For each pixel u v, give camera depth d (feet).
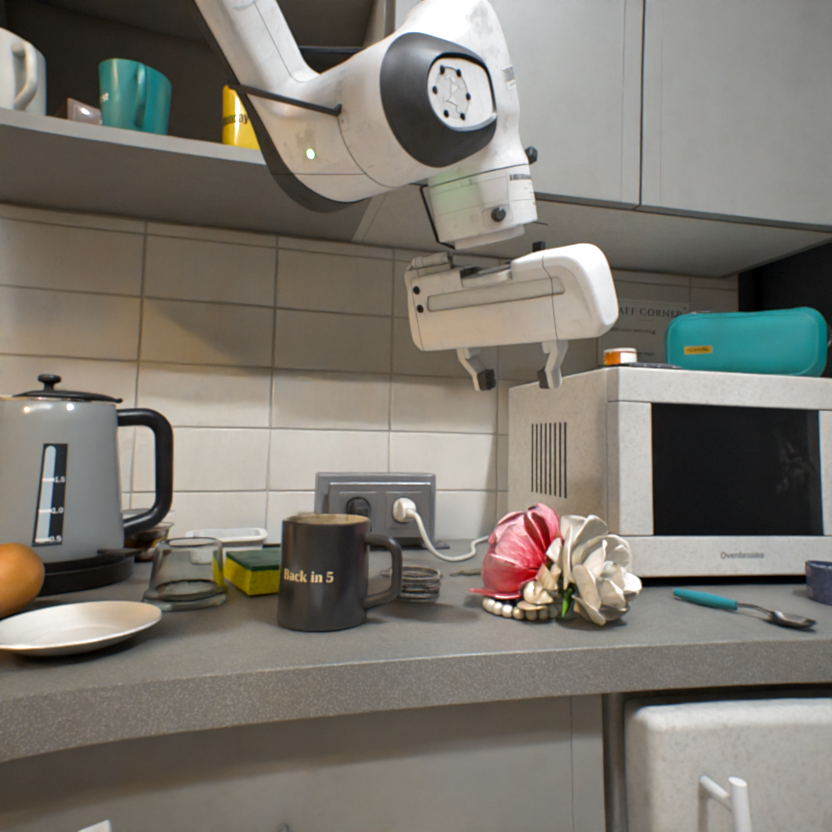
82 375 3.291
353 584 1.925
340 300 3.662
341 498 3.172
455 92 1.482
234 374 3.483
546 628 1.977
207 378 3.445
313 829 1.652
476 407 3.836
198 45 3.542
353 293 3.684
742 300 4.402
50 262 3.290
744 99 3.287
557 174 2.990
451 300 1.967
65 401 2.441
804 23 3.400
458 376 3.826
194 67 3.528
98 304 3.333
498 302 1.872
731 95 3.269
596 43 3.087
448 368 3.806
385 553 3.195
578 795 1.841
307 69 1.700
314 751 1.664
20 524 2.327
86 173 2.871
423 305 2.025
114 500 2.565
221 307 3.488
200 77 3.533
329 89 1.528
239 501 3.447
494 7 2.959
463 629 1.939
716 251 3.791
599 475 2.715
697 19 3.242
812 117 3.386
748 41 3.312
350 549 1.922
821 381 2.852
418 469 3.715
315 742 1.666
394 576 1.943
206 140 3.518
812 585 2.505
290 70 1.651
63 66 3.362
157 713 1.516
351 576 1.921
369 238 3.642
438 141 1.471
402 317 3.758
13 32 3.321
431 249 3.819
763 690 2.065
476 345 1.960
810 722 1.924
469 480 3.793
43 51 3.346
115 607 1.955
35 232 3.282
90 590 2.379
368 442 3.649
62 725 1.468
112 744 1.549
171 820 1.572
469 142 1.543
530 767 1.811
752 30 3.321
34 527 2.333
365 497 3.204
